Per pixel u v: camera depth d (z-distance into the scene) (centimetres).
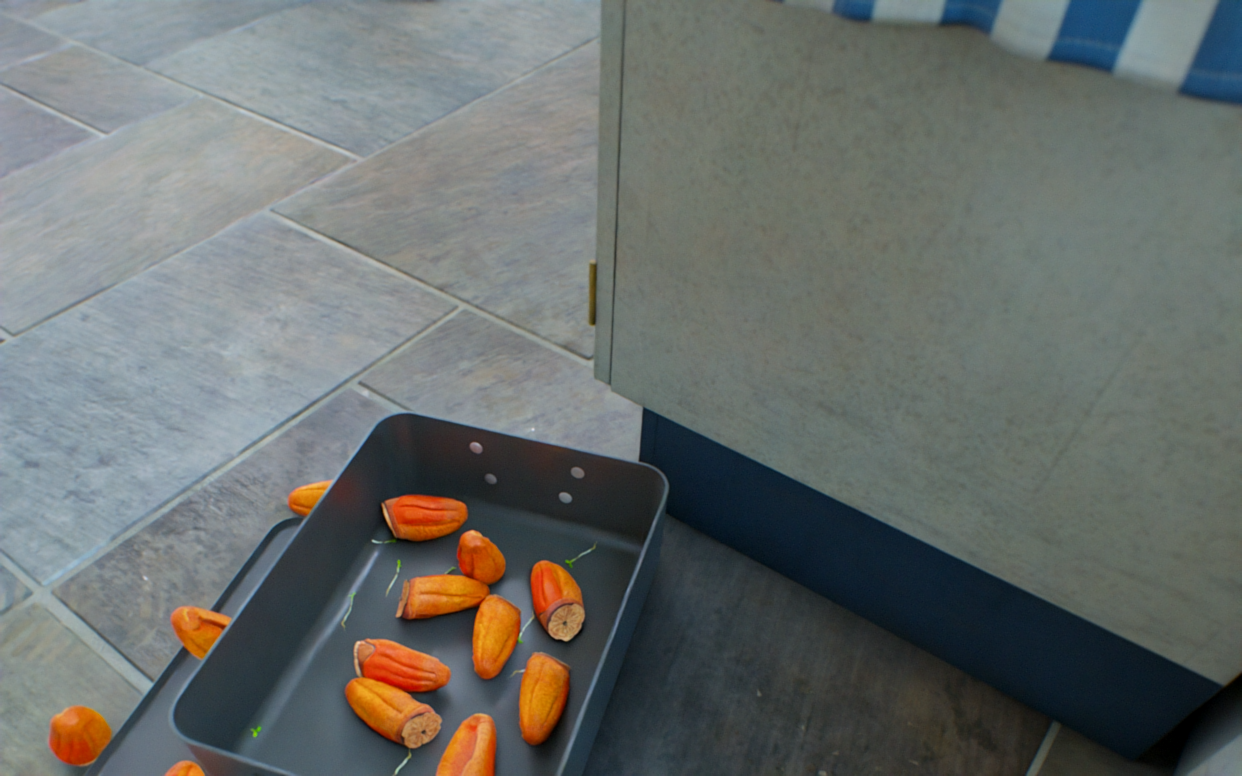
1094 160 43.5
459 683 71.5
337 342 104.3
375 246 118.0
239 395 98.3
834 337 60.0
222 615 72.9
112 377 100.7
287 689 71.2
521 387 98.5
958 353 54.9
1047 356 51.4
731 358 67.2
